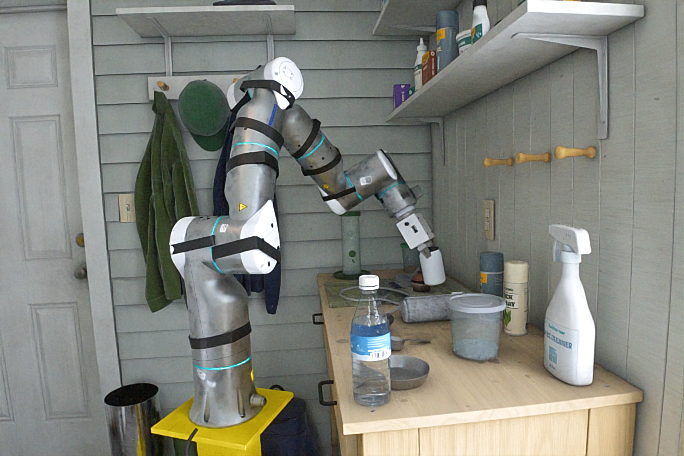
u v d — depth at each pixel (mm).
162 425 865
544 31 705
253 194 858
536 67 935
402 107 1418
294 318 1799
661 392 646
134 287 1727
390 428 640
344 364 847
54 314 1824
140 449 1565
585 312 704
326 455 1878
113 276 1708
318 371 1831
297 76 988
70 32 1598
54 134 1760
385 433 650
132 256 1716
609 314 763
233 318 862
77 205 1789
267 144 901
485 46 782
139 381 1760
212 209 1724
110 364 1736
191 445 1640
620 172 721
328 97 1724
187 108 1534
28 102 1729
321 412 1854
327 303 1300
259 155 878
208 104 1537
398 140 1773
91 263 1691
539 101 962
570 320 708
